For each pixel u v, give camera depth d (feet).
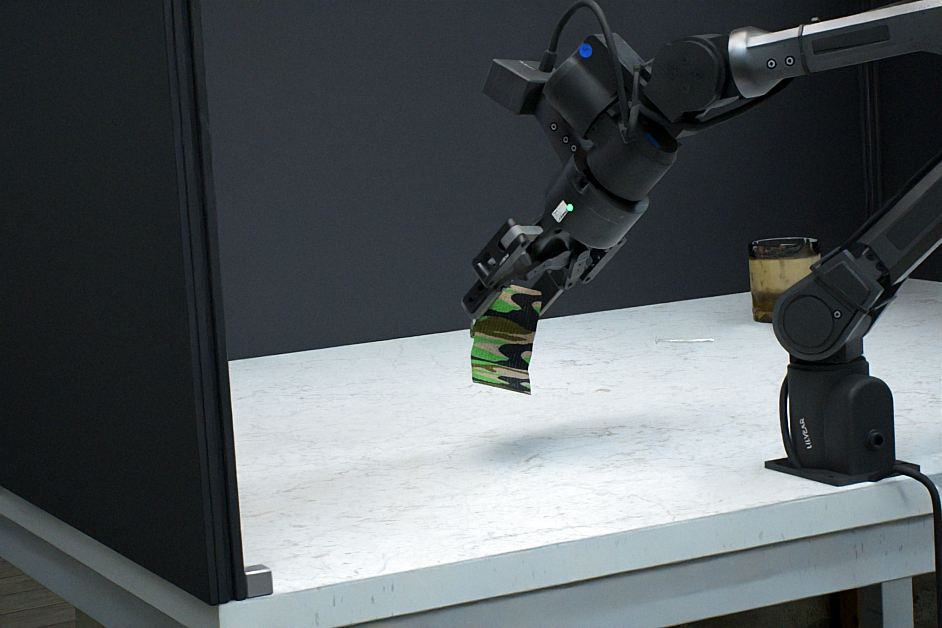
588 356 8.110
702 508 5.602
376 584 5.134
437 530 5.546
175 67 4.817
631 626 5.490
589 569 5.384
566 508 5.697
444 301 8.931
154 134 4.931
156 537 5.235
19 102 5.825
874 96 9.712
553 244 6.200
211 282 4.897
